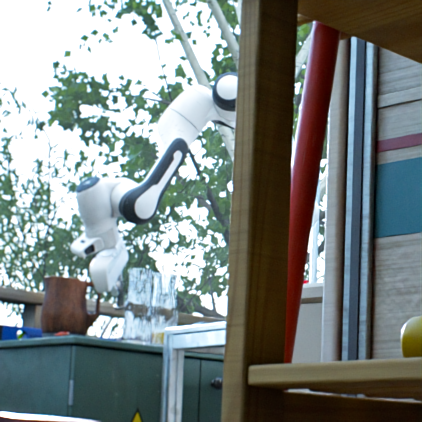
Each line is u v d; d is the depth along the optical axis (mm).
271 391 848
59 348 3121
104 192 3247
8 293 3433
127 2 10614
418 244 1141
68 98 17501
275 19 894
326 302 1186
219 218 15733
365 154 1192
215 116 3381
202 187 14490
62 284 3304
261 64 877
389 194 1173
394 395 899
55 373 3115
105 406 3128
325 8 947
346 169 1209
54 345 3140
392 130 1186
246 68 881
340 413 901
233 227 861
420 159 1156
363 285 1165
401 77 1190
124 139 18581
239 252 853
